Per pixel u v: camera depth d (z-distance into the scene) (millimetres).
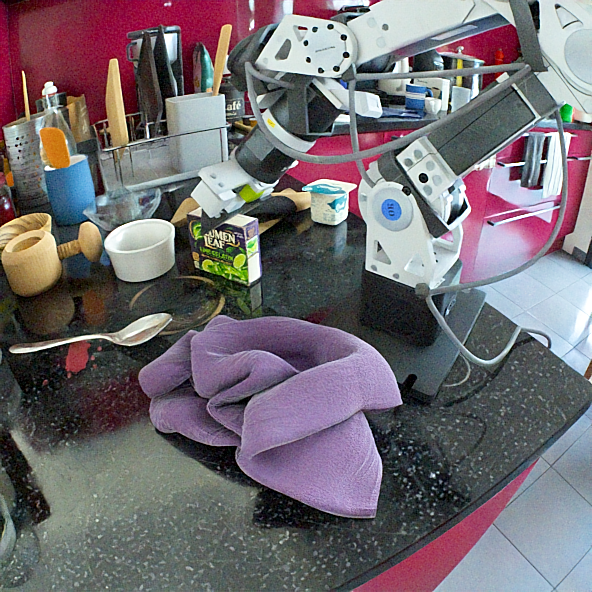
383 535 243
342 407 265
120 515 248
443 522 247
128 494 263
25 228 576
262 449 239
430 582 547
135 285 484
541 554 957
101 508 251
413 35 251
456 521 262
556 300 2036
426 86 1560
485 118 253
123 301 457
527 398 333
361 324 407
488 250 1943
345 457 261
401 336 384
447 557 455
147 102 986
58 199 605
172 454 296
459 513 252
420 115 1391
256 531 247
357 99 329
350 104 303
